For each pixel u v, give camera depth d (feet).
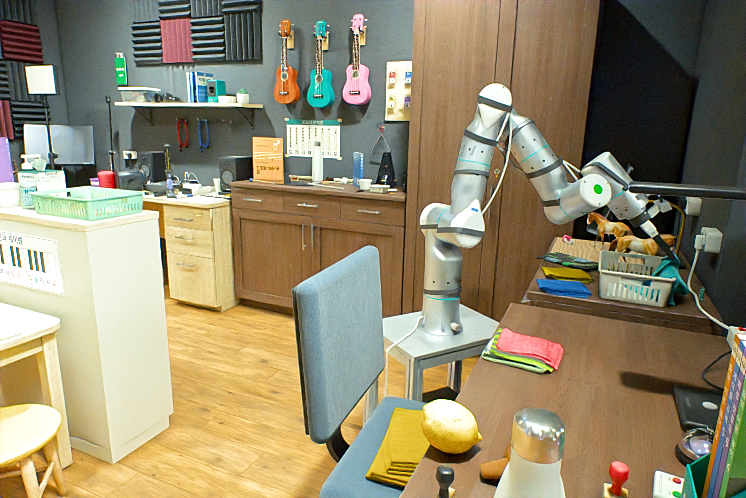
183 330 9.948
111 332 5.783
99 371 5.749
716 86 6.194
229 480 5.812
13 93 12.919
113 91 13.497
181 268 10.930
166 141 13.076
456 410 2.507
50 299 5.864
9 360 5.213
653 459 2.549
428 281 5.455
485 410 2.955
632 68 8.431
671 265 4.961
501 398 3.091
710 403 2.948
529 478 1.325
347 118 10.797
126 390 6.073
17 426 4.930
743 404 1.605
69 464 5.962
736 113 5.020
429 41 8.213
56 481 5.418
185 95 12.505
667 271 4.837
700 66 7.600
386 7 9.953
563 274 5.582
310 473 5.962
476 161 4.997
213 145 12.460
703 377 3.391
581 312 4.877
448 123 8.358
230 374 8.257
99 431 5.996
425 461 2.491
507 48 7.716
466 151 5.036
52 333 5.580
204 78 11.610
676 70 8.182
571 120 7.570
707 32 7.369
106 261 5.613
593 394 3.165
